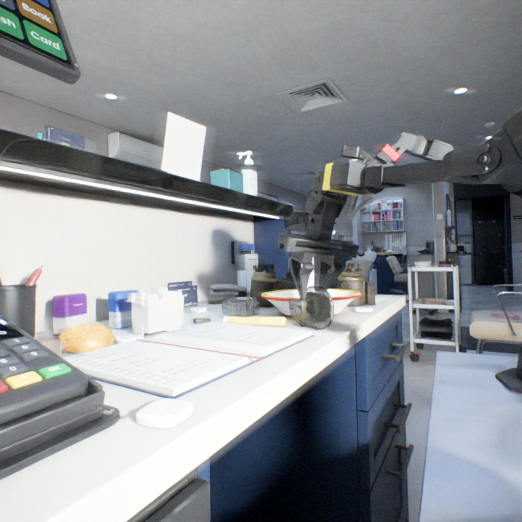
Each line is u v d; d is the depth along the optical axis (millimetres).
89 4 2337
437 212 5543
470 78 3473
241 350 479
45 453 236
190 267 1055
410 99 3909
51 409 248
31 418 235
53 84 3363
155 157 4868
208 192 894
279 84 3492
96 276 791
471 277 10112
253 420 345
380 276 8299
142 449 245
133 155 4580
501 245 9852
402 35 2764
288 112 4170
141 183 712
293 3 2383
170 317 657
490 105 4122
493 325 2188
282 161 6275
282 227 1306
